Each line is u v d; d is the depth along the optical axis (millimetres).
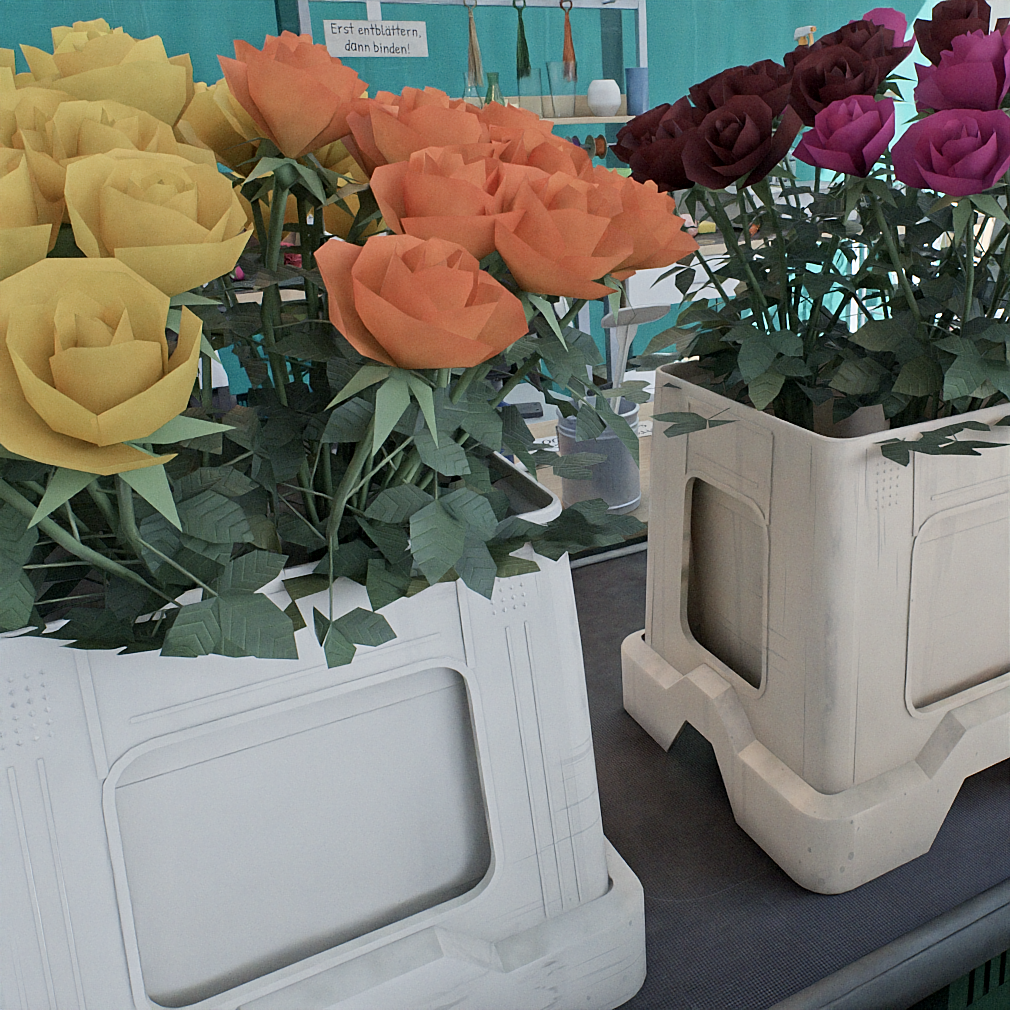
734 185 3478
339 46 2966
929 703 642
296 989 429
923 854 609
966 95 462
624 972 505
